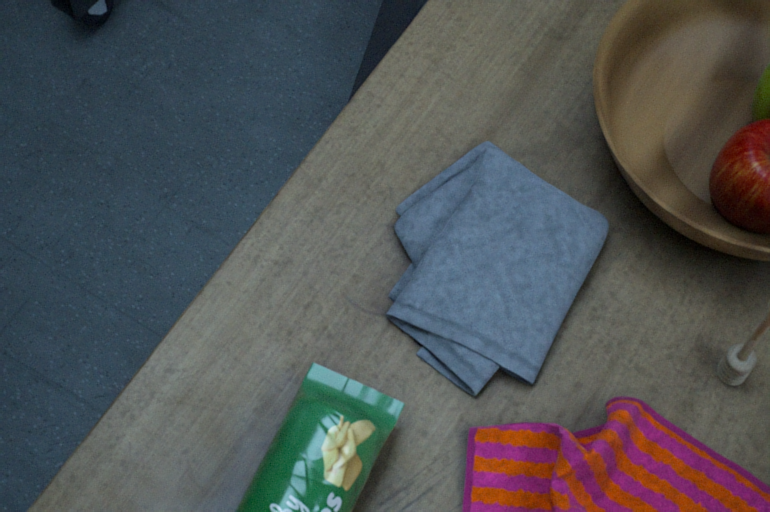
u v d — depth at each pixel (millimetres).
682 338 882
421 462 833
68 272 2006
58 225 2045
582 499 811
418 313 866
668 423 847
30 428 1883
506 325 854
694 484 829
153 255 2026
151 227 2050
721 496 825
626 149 927
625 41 943
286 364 862
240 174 2103
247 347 867
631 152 928
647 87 960
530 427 832
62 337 1954
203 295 884
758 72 979
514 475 823
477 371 850
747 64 980
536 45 996
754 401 861
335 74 2205
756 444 847
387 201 925
